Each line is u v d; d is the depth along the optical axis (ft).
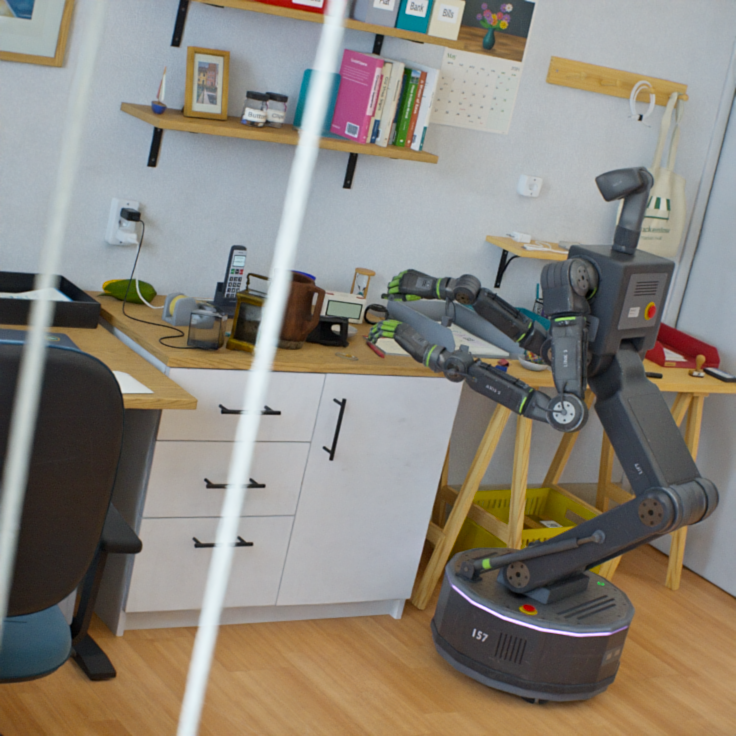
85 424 8.481
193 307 13.138
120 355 12.157
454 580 13.486
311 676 12.986
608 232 16.708
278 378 12.807
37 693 11.661
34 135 12.921
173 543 12.805
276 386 12.823
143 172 13.582
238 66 13.715
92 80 13.029
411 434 13.753
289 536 13.419
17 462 1.058
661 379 15.421
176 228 13.944
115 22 12.955
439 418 13.862
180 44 13.345
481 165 15.504
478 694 13.320
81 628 9.723
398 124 14.224
